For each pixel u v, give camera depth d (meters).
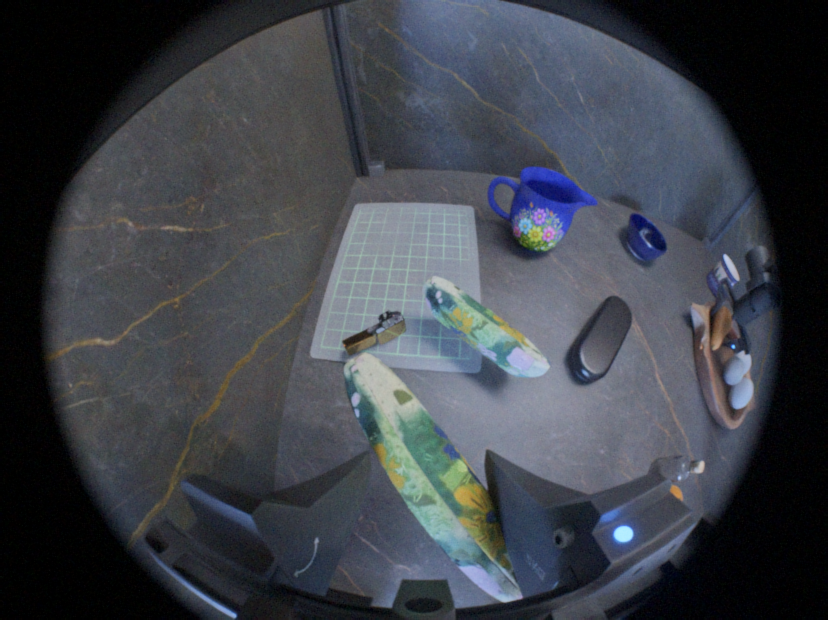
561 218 0.294
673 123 0.196
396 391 0.107
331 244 0.413
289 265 0.298
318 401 0.295
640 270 0.362
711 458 0.159
